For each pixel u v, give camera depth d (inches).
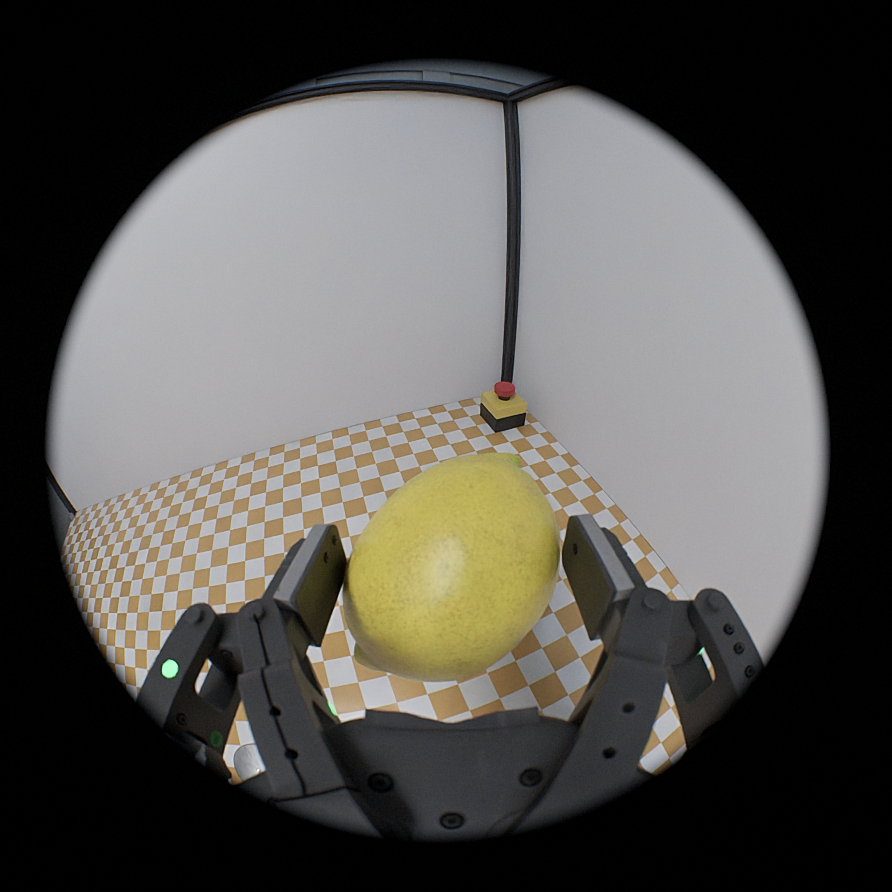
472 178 15.74
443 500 3.65
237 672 2.27
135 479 19.21
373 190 14.68
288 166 11.64
